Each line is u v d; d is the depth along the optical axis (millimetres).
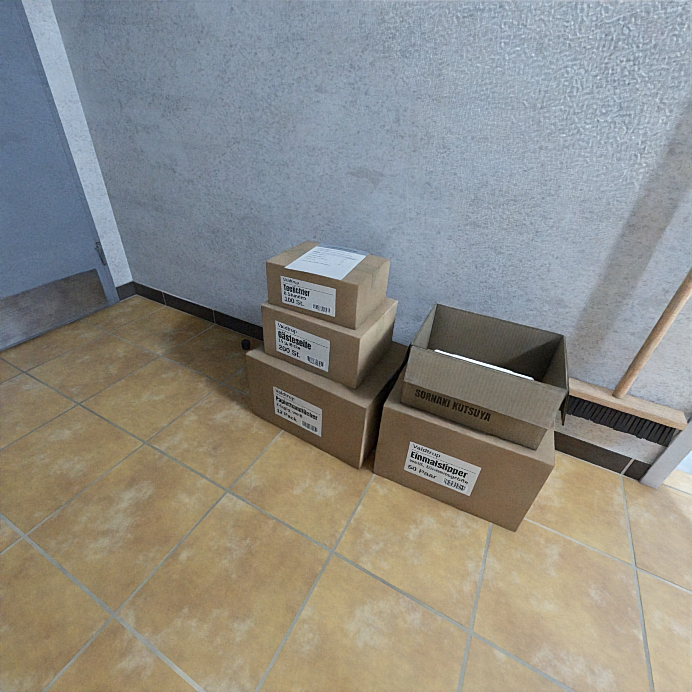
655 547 880
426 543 857
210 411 1174
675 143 687
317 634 699
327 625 712
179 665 650
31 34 1182
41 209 1336
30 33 1180
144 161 1356
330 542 846
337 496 946
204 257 1453
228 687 630
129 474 966
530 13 695
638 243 785
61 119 1330
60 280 1463
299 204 1132
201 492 934
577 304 898
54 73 1272
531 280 921
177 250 1509
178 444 1057
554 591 786
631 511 957
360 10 819
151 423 1117
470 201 900
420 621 726
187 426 1116
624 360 909
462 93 804
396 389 917
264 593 752
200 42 1032
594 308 885
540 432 746
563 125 750
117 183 1485
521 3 694
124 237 1638
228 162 1182
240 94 1050
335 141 986
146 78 1175
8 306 1336
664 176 716
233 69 1024
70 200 1410
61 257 1442
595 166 757
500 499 855
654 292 813
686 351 838
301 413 1032
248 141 1111
